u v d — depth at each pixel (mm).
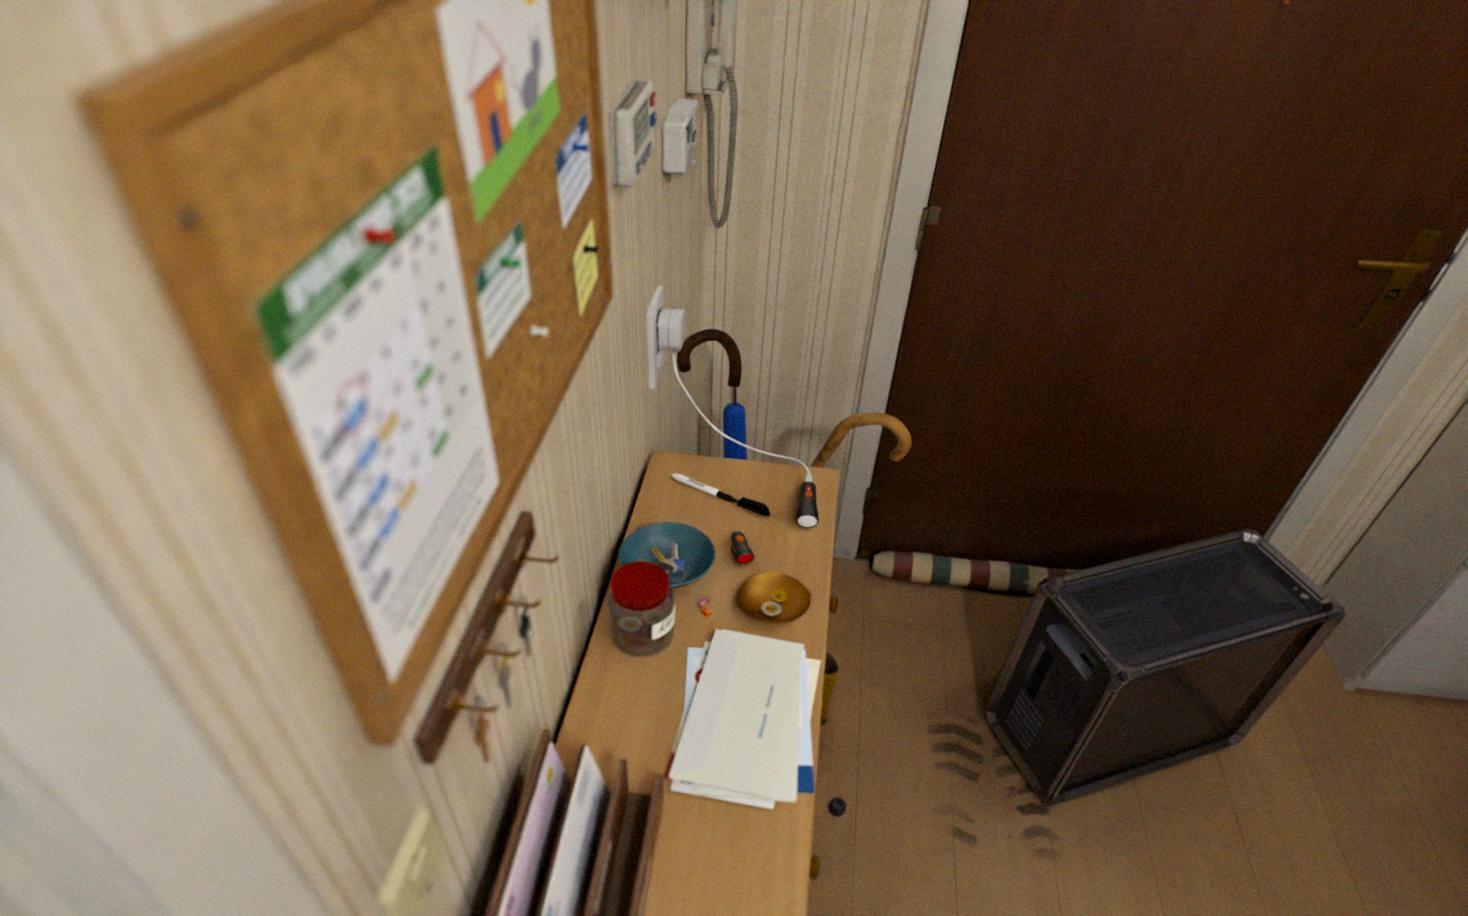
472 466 685
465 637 740
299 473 441
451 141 579
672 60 1312
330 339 463
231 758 444
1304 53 1486
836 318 1930
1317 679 2197
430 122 546
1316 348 1857
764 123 1660
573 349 933
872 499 2287
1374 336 1825
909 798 1902
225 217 373
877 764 1960
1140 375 1948
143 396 355
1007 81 1565
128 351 344
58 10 295
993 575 2325
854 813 1870
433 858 718
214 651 420
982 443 2123
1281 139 1582
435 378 598
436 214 568
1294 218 1676
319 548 468
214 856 419
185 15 351
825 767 1949
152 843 375
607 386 1160
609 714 1104
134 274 342
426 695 684
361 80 463
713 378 2076
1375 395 1905
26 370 301
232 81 357
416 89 523
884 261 1813
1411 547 2004
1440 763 2031
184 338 371
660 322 1393
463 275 625
